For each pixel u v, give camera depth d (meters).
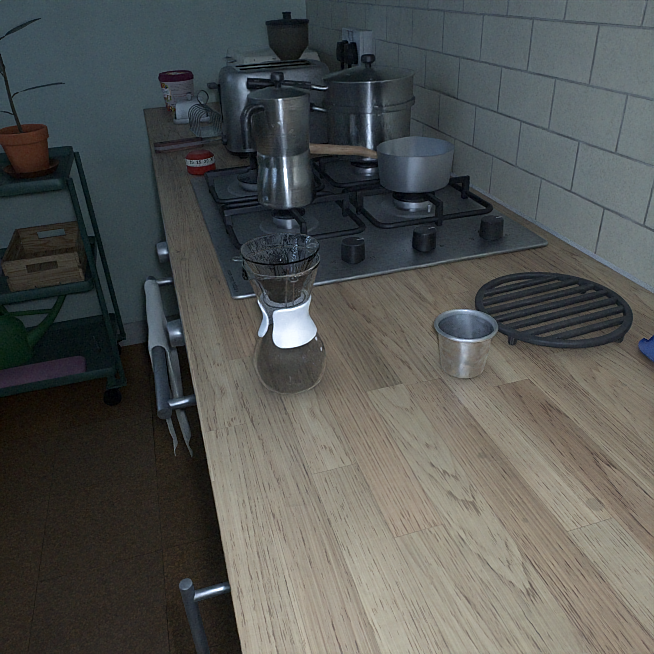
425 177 0.981
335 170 1.284
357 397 0.606
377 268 0.853
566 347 0.646
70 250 2.095
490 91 1.048
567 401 0.586
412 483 0.502
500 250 0.888
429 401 0.596
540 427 0.555
